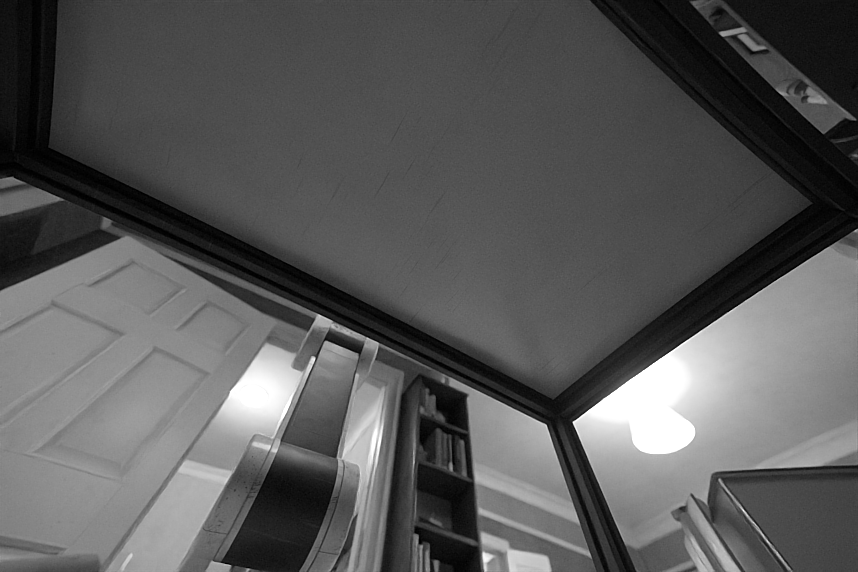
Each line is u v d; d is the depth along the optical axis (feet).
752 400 12.583
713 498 3.954
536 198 1.951
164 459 4.893
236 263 2.040
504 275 2.209
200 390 5.734
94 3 1.558
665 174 1.886
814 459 13.516
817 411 12.756
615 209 1.984
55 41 1.622
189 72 1.666
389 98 1.703
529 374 2.653
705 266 2.168
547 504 15.719
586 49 1.606
